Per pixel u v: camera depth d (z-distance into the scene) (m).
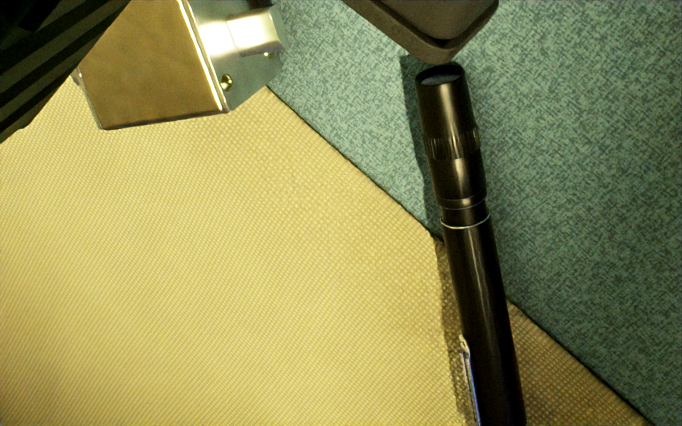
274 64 0.374
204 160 0.410
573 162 0.340
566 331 0.366
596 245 0.348
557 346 0.369
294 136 0.386
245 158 0.400
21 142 0.455
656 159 0.327
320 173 0.387
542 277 0.362
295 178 0.393
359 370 0.415
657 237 0.337
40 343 0.504
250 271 0.421
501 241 0.364
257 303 0.427
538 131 0.342
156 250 0.442
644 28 0.312
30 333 0.505
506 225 0.361
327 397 0.429
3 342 0.517
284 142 0.389
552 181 0.346
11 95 0.061
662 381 0.356
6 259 0.491
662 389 0.357
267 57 0.372
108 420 0.503
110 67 0.369
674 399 0.357
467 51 0.342
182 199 0.423
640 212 0.336
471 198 0.346
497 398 0.365
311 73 0.374
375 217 0.383
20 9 0.050
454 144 0.340
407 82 0.357
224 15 0.359
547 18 0.325
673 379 0.354
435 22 0.279
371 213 0.383
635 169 0.331
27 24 0.051
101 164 0.437
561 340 0.369
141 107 0.369
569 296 0.360
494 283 0.355
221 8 0.358
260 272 0.419
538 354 0.373
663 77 0.316
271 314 0.425
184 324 0.452
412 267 0.384
